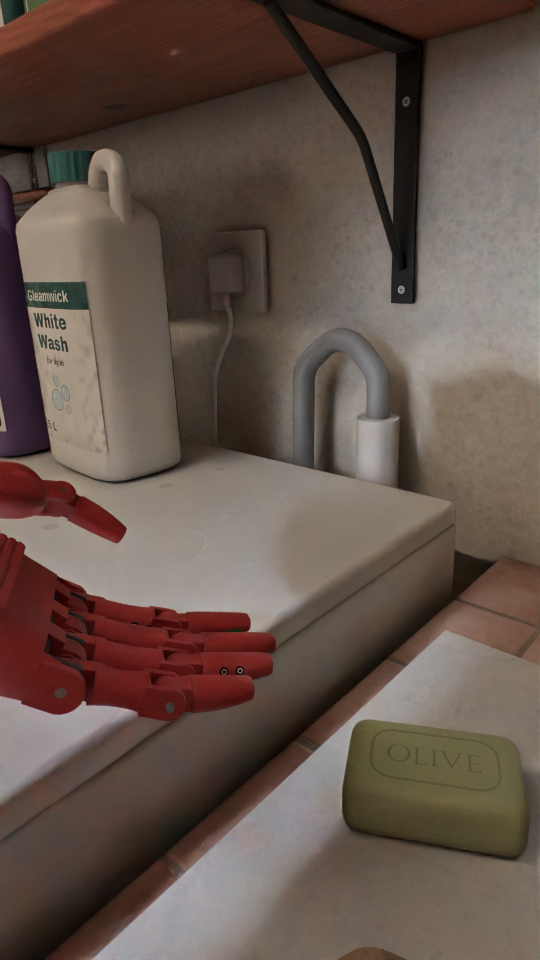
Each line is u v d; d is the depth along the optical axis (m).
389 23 0.456
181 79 0.575
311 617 0.388
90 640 0.240
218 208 0.693
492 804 0.283
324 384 0.662
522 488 0.549
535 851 0.292
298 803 0.323
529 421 0.529
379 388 0.570
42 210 0.550
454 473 0.589
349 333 0.578
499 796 0.285
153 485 0.585
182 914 0.271
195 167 0.699
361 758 0.310
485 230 0.510
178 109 0.692
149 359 0.576
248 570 0.419
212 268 0.675
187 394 0.815
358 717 0.381
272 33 0.466
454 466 0.587
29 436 0.684
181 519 0.505
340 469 0.680
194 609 0.375
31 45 0.470
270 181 0.637
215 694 0.230
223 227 0.696
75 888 0.285
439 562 0.514
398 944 0.256
